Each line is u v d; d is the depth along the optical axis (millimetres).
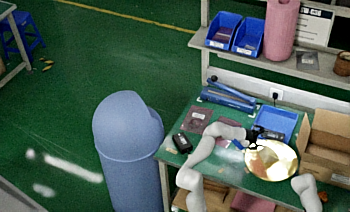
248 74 4381
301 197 1841
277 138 2629
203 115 2865
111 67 4577
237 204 3020
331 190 2405
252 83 2855
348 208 2318
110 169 2817
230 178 2499
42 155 3744
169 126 3915
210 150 1993
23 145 3839
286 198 2383
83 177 3550
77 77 4486
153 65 4565
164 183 2871
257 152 2487
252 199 3044
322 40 2413
